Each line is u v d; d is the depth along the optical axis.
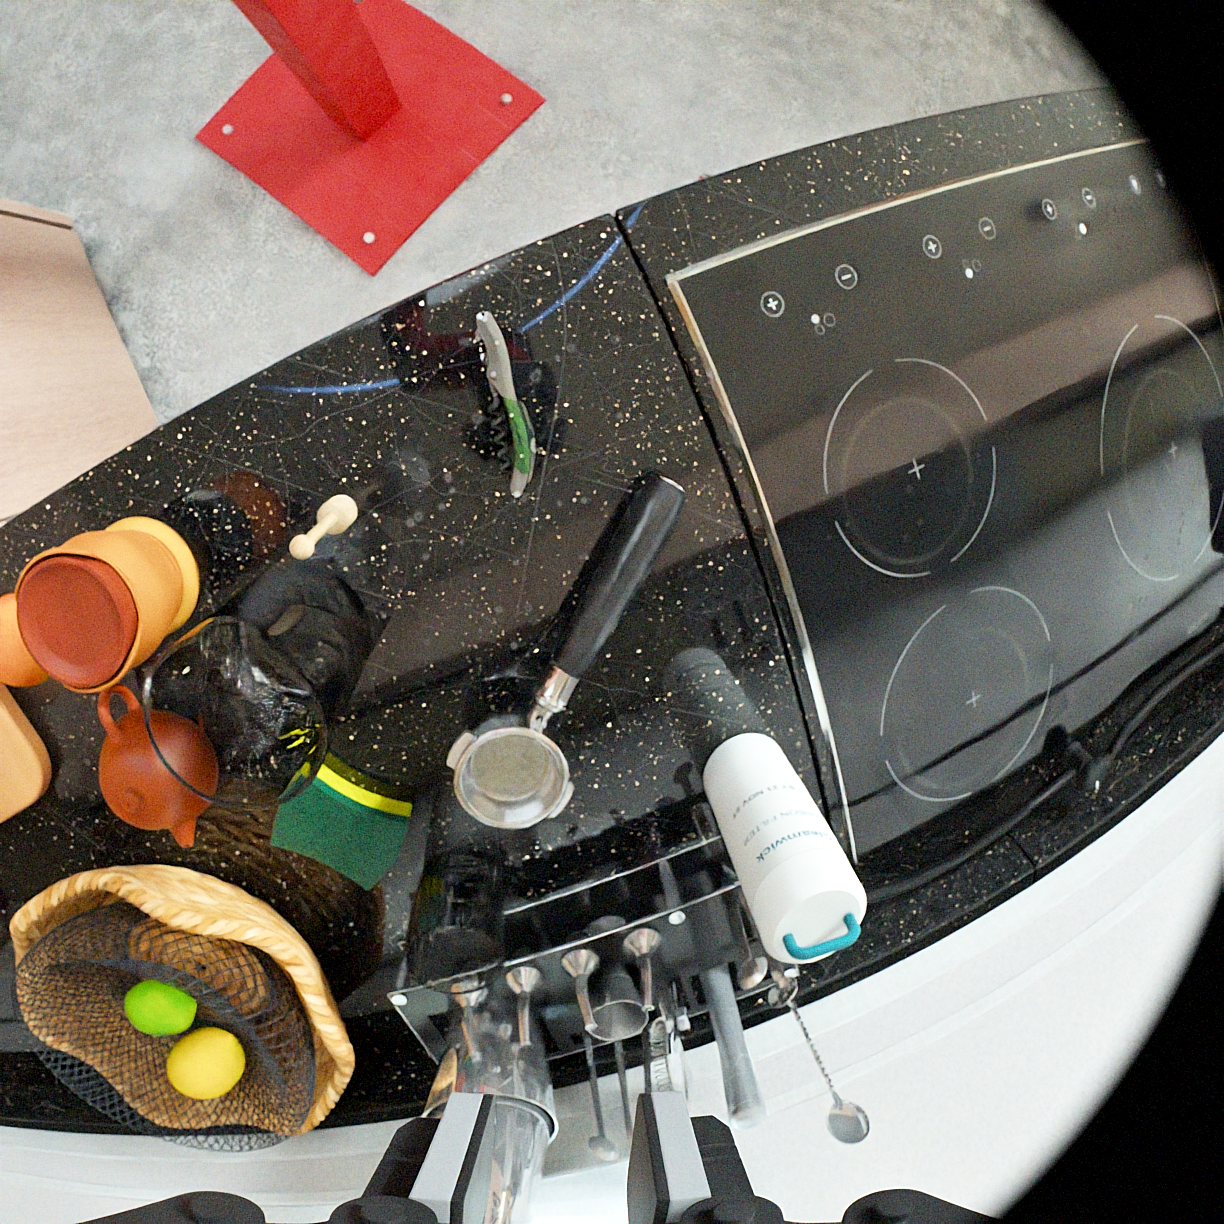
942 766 0.496
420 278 1.302
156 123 1.261
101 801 0.589
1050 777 0.491
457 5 1.144
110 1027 0.562
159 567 0.419
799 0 1.039
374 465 0.493
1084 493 0.425
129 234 1.326
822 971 0.495
